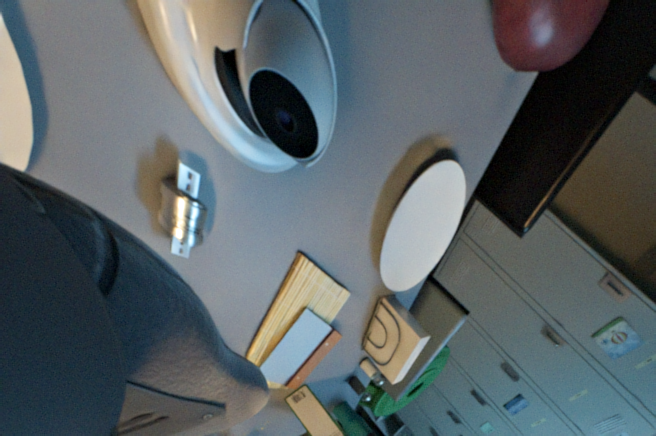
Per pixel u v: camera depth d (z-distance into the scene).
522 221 0.437
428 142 0.280
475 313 1.562
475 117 0.292
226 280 0.260
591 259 1.110
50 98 0.130
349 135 0.227
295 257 0.289
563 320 1.273
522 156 0.394
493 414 1.783
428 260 0.432
